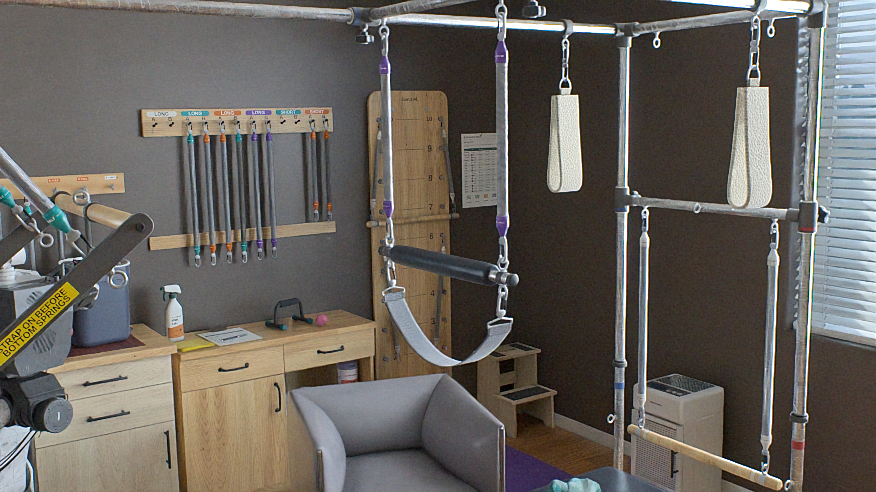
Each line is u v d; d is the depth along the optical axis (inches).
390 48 186.46
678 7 163.23
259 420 162.72
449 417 133.28
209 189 165.29
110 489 143.84
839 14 144.84
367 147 186.01
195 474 156.84
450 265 78.92
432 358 84.07
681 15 162.84
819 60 88.43
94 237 156.77
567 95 105.13
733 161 84.65
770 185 85.07
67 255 154.54
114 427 143.07
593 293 189.47
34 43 147.79
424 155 192.45
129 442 144.74
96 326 144.50
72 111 152.35
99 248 53.18
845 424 143.46
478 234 205.26
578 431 197.01
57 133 151.39
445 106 194.12
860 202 141.08
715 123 158.89
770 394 97.11
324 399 139.94
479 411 129.62
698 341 166.98
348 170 184.07
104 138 155.84
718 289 161.93
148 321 163.91
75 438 139.78
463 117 199.11
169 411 147.97
